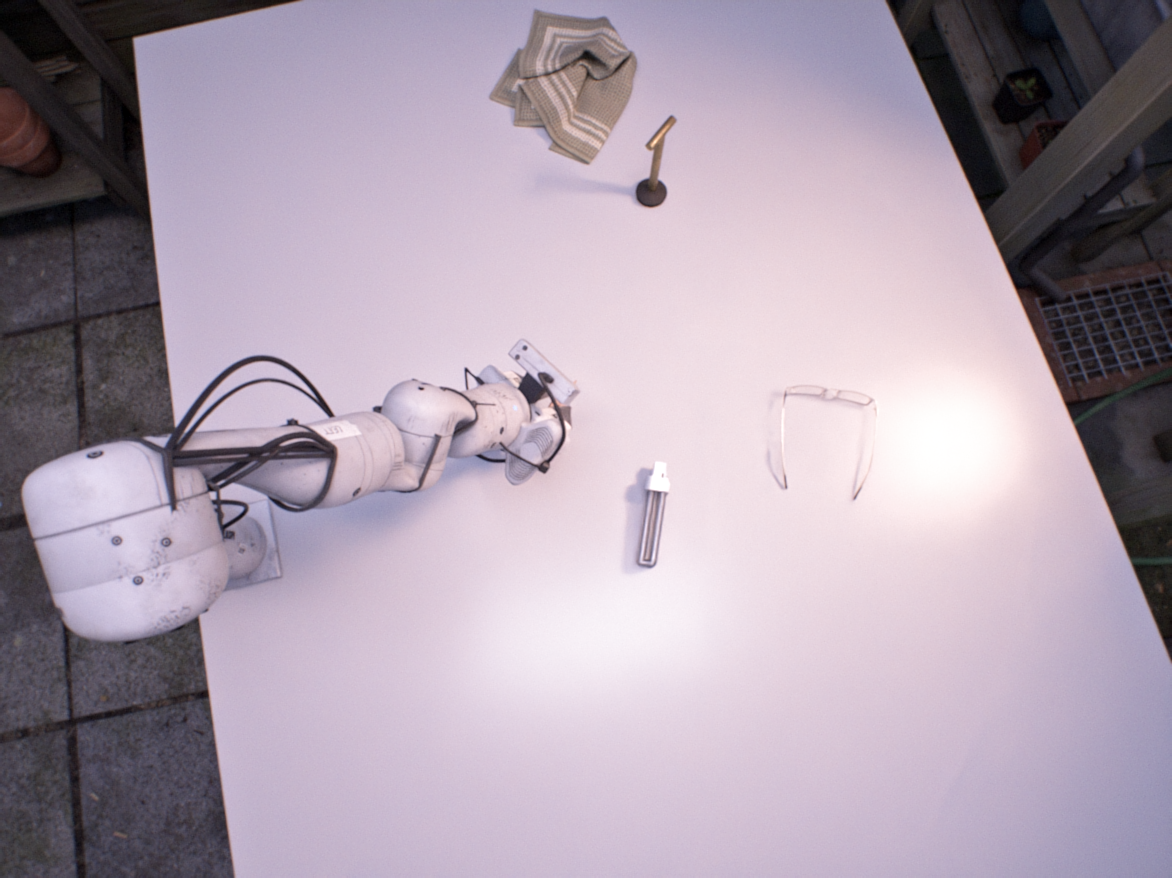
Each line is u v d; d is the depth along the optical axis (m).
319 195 1.223
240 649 1.044
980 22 1.791
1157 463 1.827
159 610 0.402
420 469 0.704
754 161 1.237
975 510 1.090
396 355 1.153
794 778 1.000
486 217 1.212
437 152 1.243
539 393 0.887
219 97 1.272
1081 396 1.828
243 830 0.986
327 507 0.589
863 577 1.067
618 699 1.027
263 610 1.058
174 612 0.407
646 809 0.992
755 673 1.035
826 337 1.158
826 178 1.229
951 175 1.230
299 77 1.282
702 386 1.139
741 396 1.135
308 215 1.214
